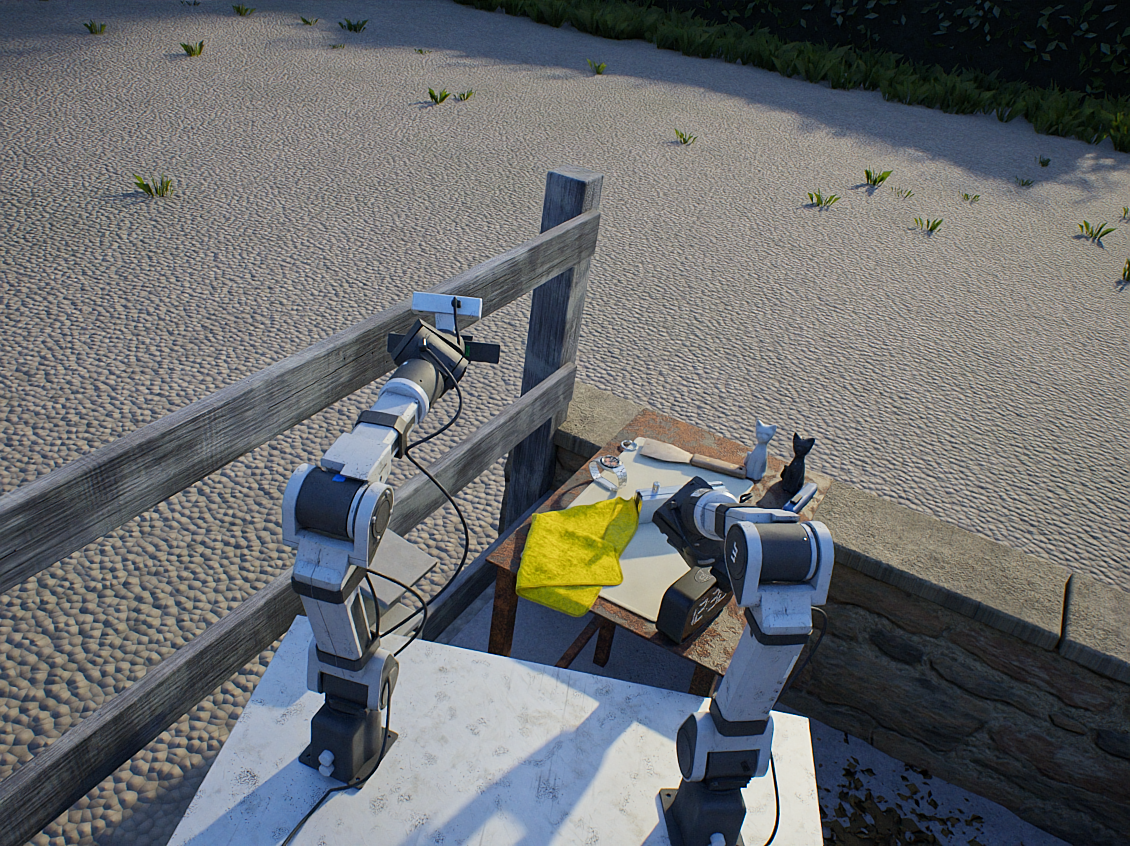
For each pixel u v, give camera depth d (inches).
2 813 39.75
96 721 43.42
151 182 182.87
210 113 230.44
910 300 179.24
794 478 65.10
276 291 147.28
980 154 302.40
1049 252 218.02
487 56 341.98
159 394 117.15
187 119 223.44
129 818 67.71
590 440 83.53
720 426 127.97
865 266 193.06
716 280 175.48
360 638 38.69
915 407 140.34
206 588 88.82
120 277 144.59
